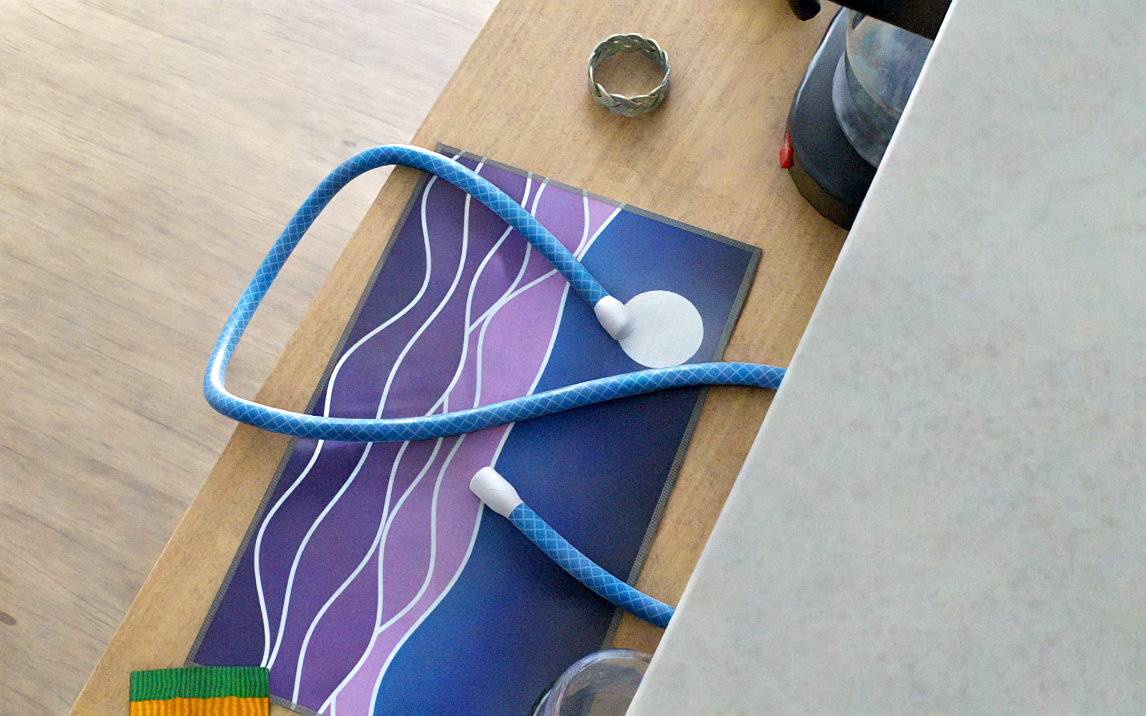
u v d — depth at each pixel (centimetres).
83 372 192.7
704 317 94.4
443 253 96.2
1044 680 24.5
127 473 187.2
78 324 195.5
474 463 90.5
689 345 93.6
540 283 95.3
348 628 86.4
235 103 209.2
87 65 212.1
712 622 25.0
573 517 89.2
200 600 87.3
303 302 196.8
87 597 180.7
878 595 25.2
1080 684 24.5
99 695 85.0
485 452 90.8
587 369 93.0
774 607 25.1
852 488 25.9
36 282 198.0
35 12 216.0
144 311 196.2
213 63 212.0
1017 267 27.7
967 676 24.6
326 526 88.9
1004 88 29.3
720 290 95.2
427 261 96.0
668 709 24.4
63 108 209.1
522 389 92.4
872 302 27.4
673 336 93.9
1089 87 29.3
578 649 86.0
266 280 101.7
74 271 198.6
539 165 99.1
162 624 86.7
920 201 28.2
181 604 87.2
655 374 91.5
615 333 92.6
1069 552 25.4
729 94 101.4
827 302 27.4
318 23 214.7
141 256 199.5
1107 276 27.6
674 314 94.5
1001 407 26.5
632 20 103.9
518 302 94.8
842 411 26.5
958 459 26.1
